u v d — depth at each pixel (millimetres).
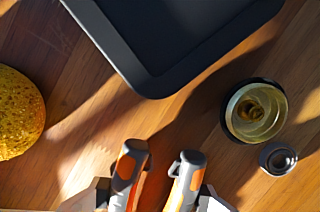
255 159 157
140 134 144
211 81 137
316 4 129
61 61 127
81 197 117
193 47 84
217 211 128
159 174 154
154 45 81
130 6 77
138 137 145
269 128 126
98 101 135
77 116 137
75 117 137
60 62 127
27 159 143
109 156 147
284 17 130
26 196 151
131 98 137
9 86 106
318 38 135
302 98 146
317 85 144
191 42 83
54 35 122
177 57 84
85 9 72
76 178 150
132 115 140
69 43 124
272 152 150
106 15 76
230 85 139
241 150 154
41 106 122
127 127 142
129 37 79
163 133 145
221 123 122
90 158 146
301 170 163
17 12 118
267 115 132
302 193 169
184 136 147
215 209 130
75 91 132
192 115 143
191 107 141
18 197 151
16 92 108
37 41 123
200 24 82
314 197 171
